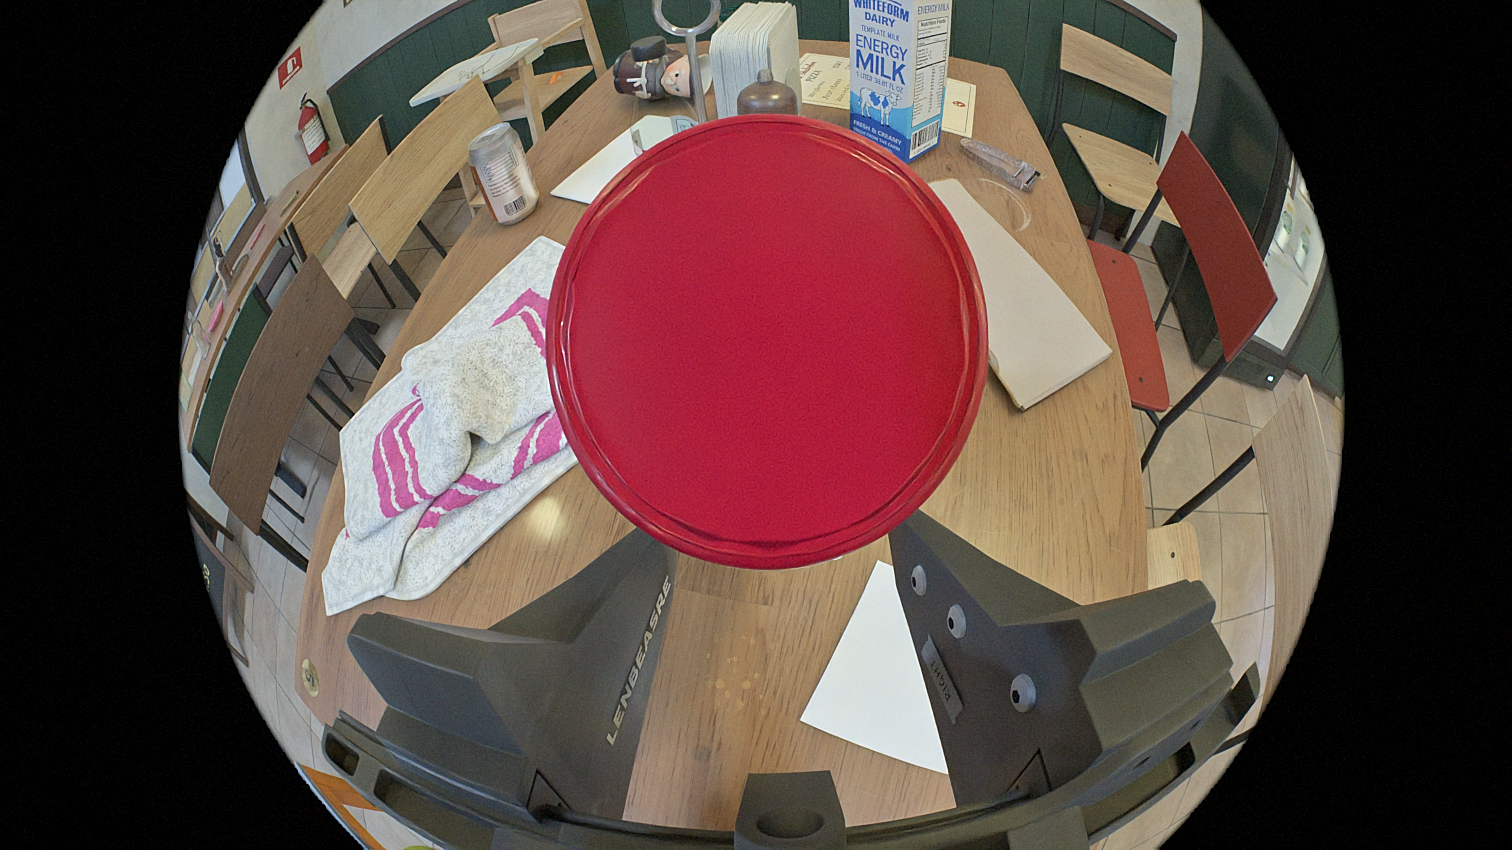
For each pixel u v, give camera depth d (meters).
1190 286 1.229
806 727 0.265
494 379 0.375
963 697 0.077
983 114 0.619
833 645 0.292
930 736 0.250
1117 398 0.362
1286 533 0.304
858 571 0.315
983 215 0.470
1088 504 0.319
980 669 0.071
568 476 0.365
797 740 0.261
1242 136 0.665
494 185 0.486
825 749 0.256
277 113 1.035
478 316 0.460
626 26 1.362
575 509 0.351
